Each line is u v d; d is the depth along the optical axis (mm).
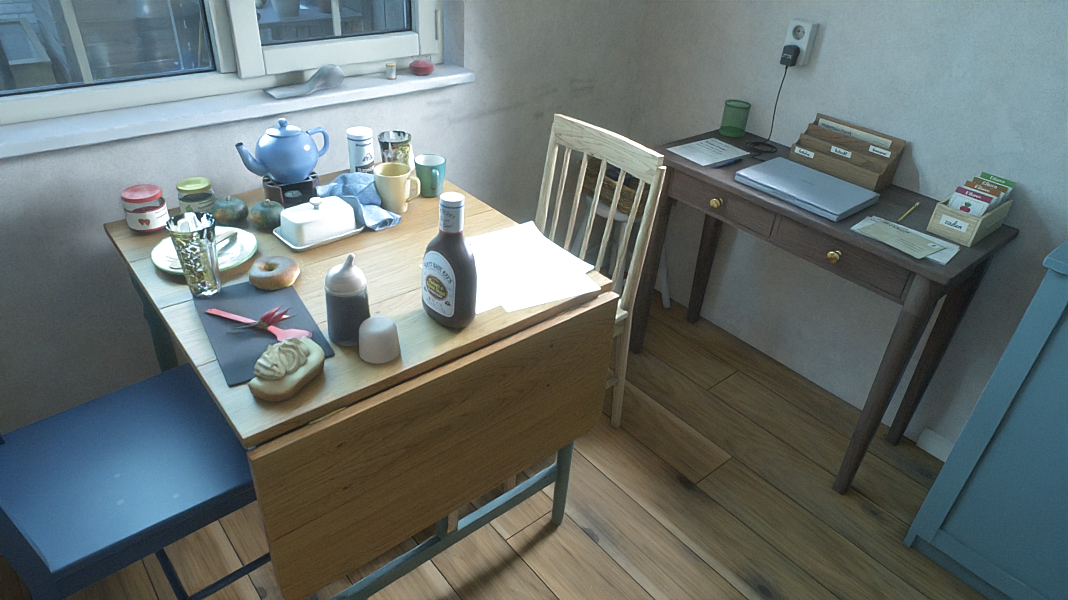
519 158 2346
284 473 1022
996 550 1610
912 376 2006
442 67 2014
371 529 1215
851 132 1971
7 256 1489
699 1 2249
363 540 1214
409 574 1646
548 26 2173
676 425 2141
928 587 1705
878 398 1754
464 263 1158
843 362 2252
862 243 1630
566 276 1403
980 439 1550
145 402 1439
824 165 1963
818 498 1926
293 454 1017
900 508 1914
